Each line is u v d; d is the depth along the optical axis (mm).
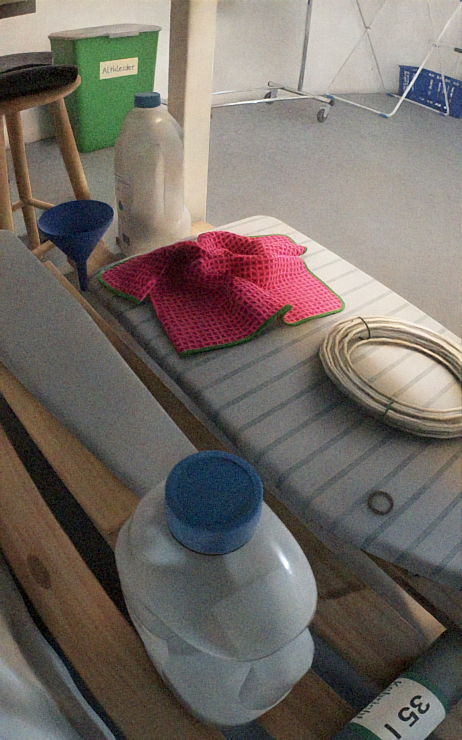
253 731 484
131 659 365
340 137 2065
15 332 478
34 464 747
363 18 2491
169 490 183
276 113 2288
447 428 433
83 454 499
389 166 1838
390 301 608
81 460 493
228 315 559
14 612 449
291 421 458
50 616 384
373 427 458
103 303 585
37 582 406
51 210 662
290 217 1397
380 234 1373
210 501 182
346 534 384
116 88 1619
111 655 365
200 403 477
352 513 390
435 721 288
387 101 2897
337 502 397
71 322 493
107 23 1707
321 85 2734
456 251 1354
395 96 3035
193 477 189
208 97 737
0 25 1421
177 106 736
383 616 404
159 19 1842
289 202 1474
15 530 442
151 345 524
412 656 373
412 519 387
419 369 520
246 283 559
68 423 406
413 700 297
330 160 1805
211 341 523
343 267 657
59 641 368
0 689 201
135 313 557
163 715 330
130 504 461
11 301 514
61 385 430
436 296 1164
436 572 355
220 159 1716
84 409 413
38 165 1650
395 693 311
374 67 2910
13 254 585
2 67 709
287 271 617
